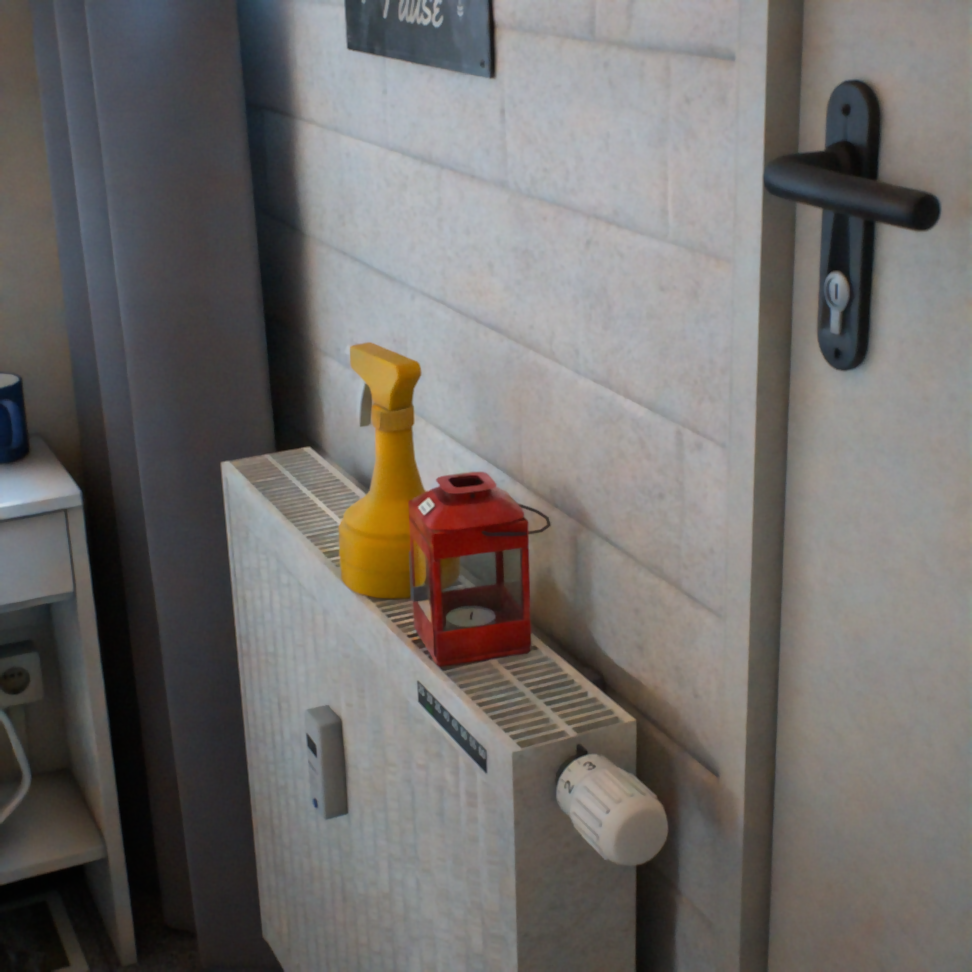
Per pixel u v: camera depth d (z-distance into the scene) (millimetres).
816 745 1069
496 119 1313
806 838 1100
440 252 1462
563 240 1243
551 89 1217
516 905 1180
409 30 1426
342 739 1507
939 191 870
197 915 2062
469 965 1298
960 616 914
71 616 2008
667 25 1058
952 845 956
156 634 2018
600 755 1148
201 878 2038
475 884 1260
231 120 1727
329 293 1757
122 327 1817
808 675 1064
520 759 1142
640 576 1222
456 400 1486
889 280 920
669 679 1208
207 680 1938
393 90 1497
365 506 1391
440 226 1454
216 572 1891
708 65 1026
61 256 1969
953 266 870
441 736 1266
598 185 1178
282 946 1865
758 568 1064
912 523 939
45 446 2055
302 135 1748
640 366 1167
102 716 2006
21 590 1911
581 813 1108
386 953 1498
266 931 1925
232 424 1834
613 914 1222
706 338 1079
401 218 1531
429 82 1420
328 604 1476
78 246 1943
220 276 1779
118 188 1756
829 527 1014
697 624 1156
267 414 1832
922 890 991
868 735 1014
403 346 1585
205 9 1689
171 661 1942
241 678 1816
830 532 1014
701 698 1168
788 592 1068
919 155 879
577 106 1186
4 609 1922
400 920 1450
